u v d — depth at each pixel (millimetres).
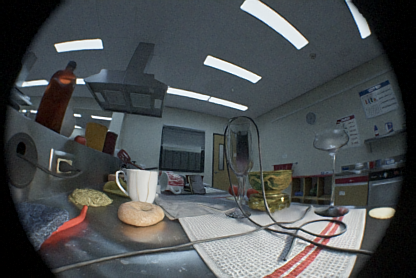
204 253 113
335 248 60
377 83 723
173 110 3603
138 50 1392
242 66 1981
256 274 70
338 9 422
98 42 1209
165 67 2051
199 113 3894
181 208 288
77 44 1055
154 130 3297
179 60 1903
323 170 1883
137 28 1186
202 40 1507
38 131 108
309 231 115
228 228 187
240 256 104
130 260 81
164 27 1251
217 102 3299
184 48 1653
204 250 120
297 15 830
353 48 797
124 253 86
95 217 149
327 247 69
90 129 593
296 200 2196
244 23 1170
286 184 257
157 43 1512
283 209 260
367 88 957
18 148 133
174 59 1874
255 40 1413
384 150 713
